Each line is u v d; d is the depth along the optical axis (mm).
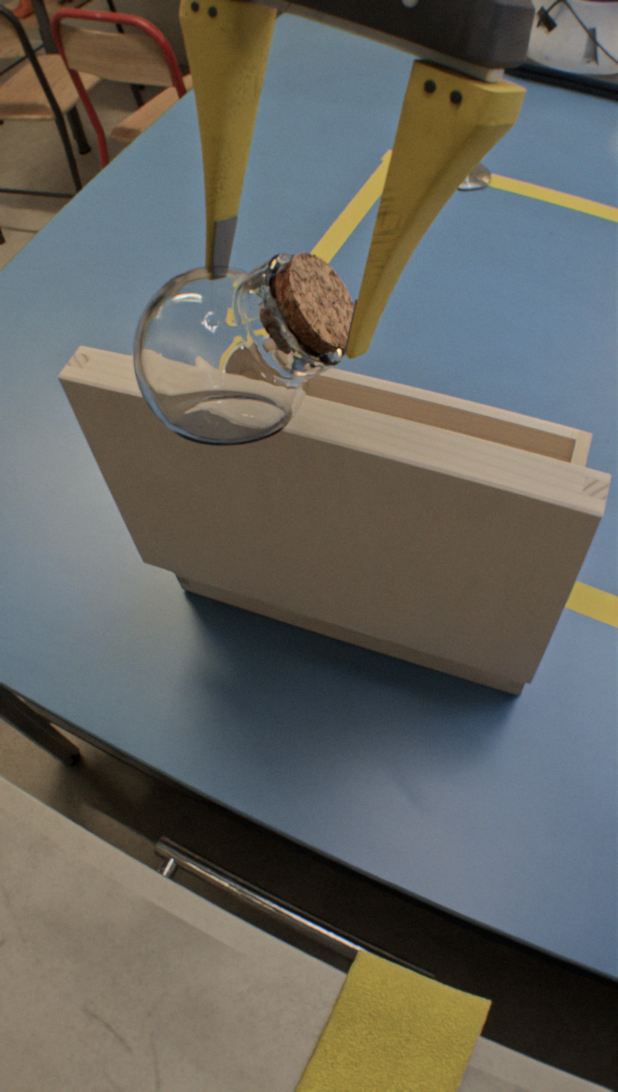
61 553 719
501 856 556
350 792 590
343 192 953
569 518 365
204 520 504
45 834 562
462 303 835
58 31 1548
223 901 1362
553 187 933
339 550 472
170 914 528
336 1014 482
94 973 509
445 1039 465
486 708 614
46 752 1529
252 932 518
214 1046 480
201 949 514
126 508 532
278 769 604
